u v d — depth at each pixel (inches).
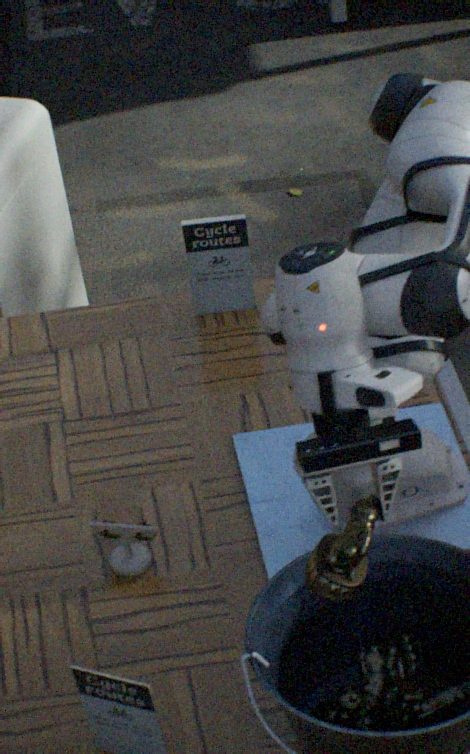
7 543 90.33
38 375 101.38
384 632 80.17
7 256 123.71
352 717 77.17
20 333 104.78
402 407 96.45
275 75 189.90
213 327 103.66
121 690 73.09
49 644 84.36
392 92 76.33
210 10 204.27
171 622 84.95
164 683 81.78
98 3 208.51
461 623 77.50
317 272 62.66
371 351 64.85
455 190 68.02
